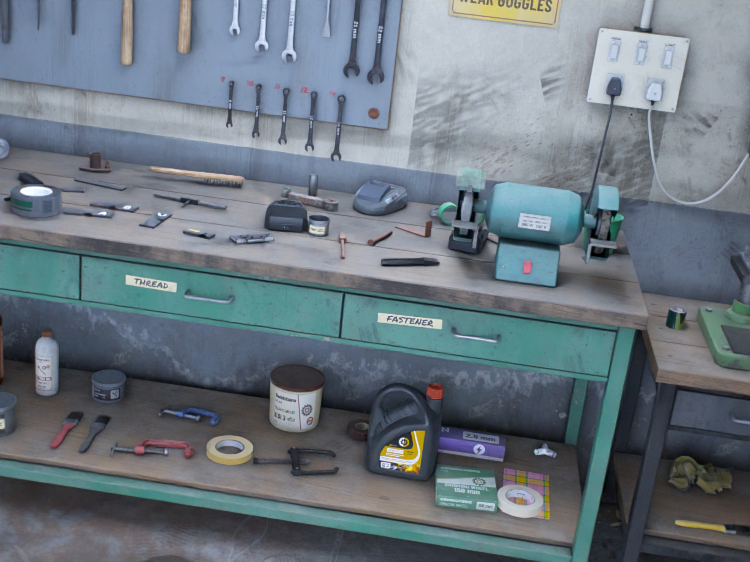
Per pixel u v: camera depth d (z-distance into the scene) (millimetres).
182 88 3205
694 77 3039
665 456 3449
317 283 2655
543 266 2686
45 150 3345
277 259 2671
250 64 3156
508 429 3483
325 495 2971
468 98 3134
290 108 3187
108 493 3195
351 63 3100
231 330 3480
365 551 3060
